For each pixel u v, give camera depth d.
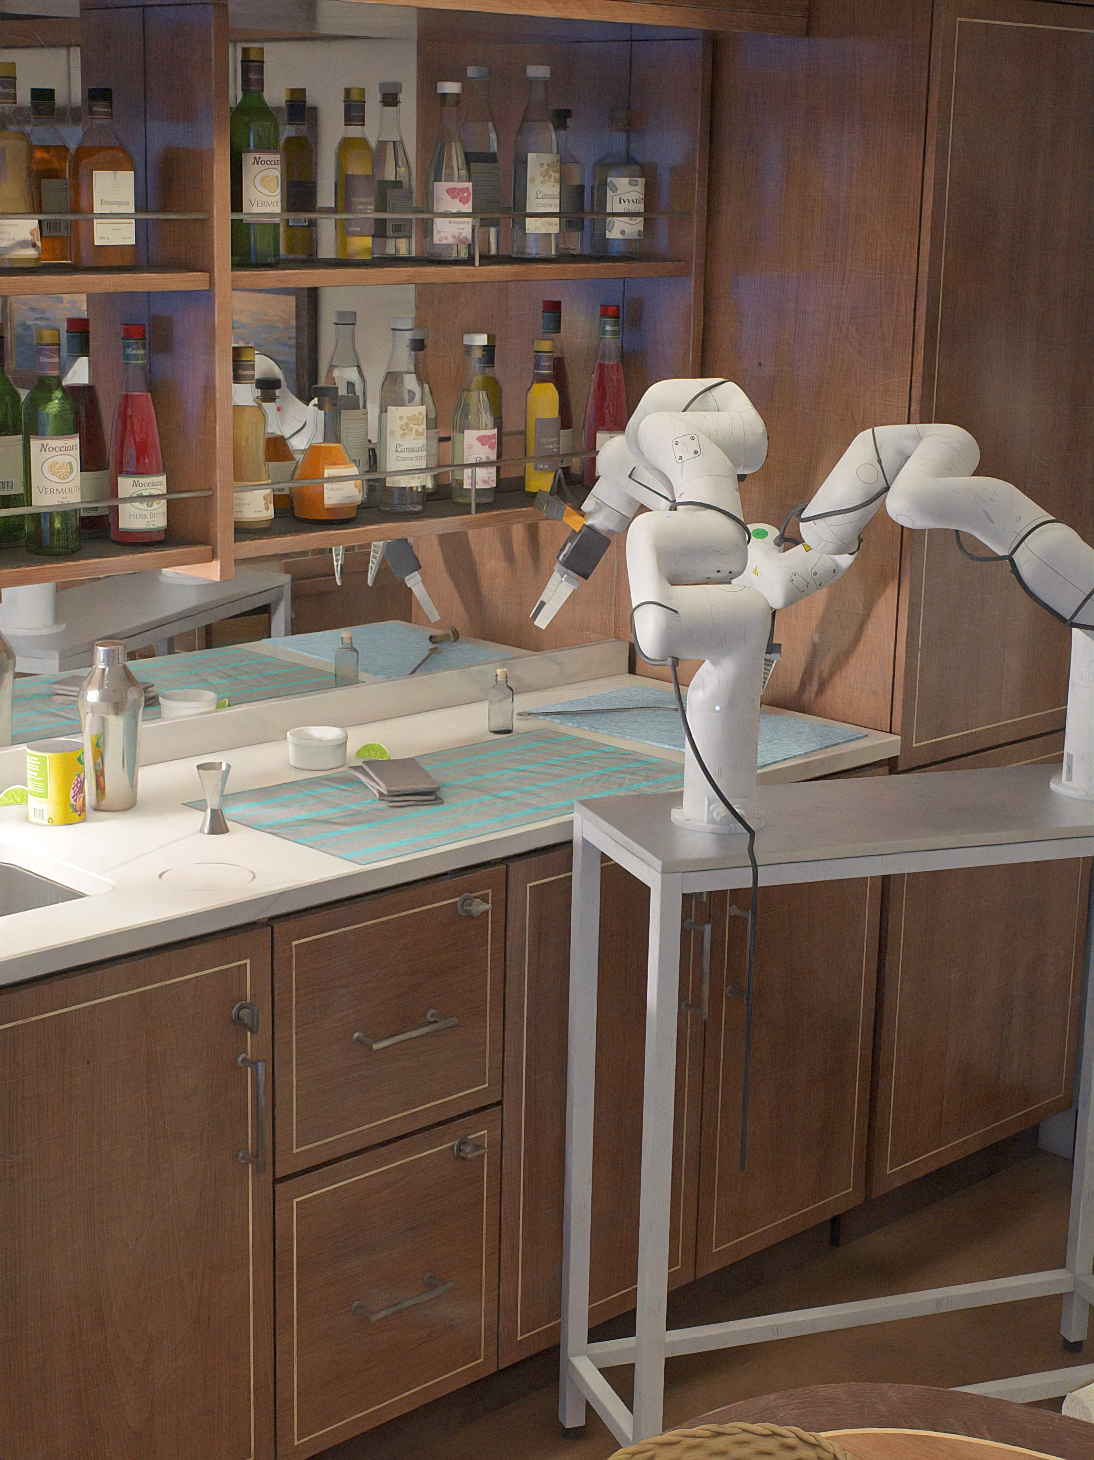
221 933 2.902
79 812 3.171
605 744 3.655
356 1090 3.090
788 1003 3.712
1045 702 4.065
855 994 3.833
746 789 3.086
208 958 2.874
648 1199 3.056
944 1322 3.801
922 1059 4.005
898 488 3.249
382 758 3.535
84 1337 2.849
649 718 3.817
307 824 3.183
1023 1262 4.014
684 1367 3.641
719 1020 3.597
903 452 3.368
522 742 3.656
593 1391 3.302
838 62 3.669
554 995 3.325
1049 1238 4.106
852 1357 3.683
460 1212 3.273
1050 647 4.044
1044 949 4.212
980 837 3.098
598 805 3.194
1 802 3.246
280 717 3.633
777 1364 3.656
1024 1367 3.664
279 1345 3.078
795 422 3.839
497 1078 3.275
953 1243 4.079
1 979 2.645
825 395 3.787
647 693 3.994
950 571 3.799
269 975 2.948
